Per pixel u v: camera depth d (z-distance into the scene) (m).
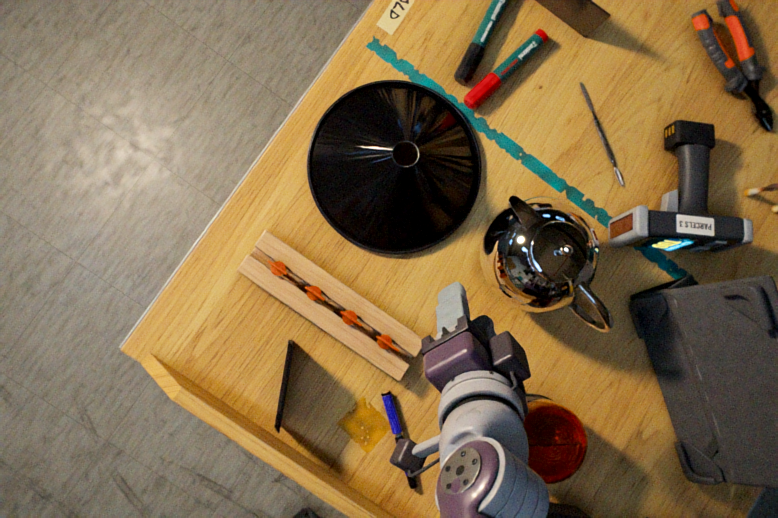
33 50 1.676
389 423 0.875
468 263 0.906
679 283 0.907
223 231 0.868
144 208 1.691
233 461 1.689
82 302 1.662
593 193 0.932
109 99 1.693
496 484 0.474
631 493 0.919
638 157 0.943
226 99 1.729
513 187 0.918
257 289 0.870
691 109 0.956
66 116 1.678
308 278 0.849
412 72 0.908
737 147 0.962
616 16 0.949
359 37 0.902
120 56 1.701
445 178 0.855
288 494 1.702
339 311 0.878
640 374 0.928
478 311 0.904
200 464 1.679
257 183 0.876
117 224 1.681
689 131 0.912
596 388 0.920
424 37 0.913
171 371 0.828
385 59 0.904
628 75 0.947
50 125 1.672
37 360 1.643
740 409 0.832
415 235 0.879
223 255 0.867
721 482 0.936
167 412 1.675
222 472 1.685
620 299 0.930
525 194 0.920
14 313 1.642
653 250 0.939
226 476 1.685
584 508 0.910
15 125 1.662
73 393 1.650
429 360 0.592
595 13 0.880
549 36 0.935
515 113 0.924
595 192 0.933
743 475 0.852
